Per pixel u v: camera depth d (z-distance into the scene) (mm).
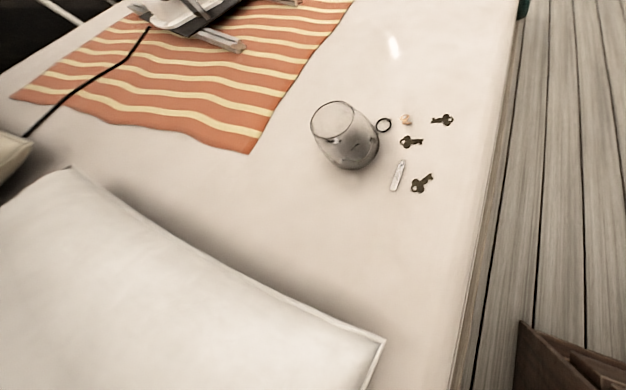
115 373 165
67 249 229
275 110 457
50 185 302
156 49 618
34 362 168
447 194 340
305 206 346
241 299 218
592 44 1238
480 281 713
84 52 649
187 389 163
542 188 861
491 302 681
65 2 1461
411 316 264
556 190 843
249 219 342
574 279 692
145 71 567
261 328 198
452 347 264
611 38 1251
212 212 352
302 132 422
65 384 160
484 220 501
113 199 313
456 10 588
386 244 309
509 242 765
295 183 368
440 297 274
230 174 386
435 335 256
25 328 183
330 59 527
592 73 1128
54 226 246
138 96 517
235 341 186
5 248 227
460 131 396
